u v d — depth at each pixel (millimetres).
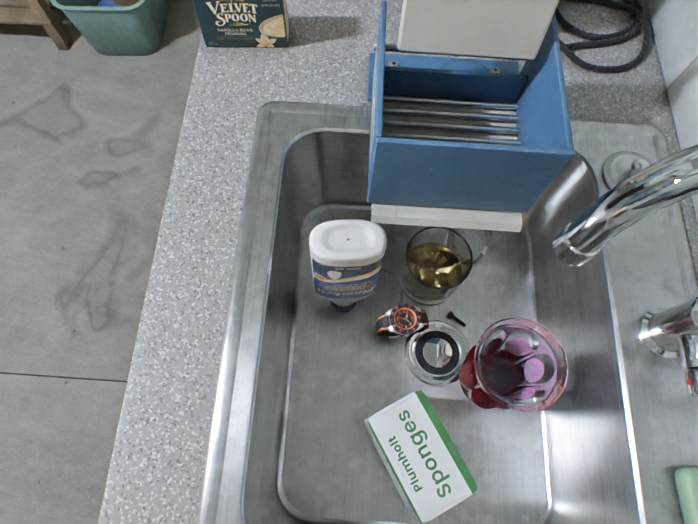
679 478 452
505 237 744
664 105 629
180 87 1749
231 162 586
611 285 536
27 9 1695
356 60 646
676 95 616
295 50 651
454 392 659
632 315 523
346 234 508
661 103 630
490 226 558
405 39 495
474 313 700
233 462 464
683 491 447
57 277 1483
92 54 1798
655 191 242
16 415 1337
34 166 1622
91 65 1779
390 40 660
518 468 626
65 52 1800
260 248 544
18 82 1747
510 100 598
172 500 454
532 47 494
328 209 756
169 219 558
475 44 495
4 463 1292
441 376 667
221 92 624
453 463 563
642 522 453
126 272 1493
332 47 654
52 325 1430
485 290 712
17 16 1682
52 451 1306
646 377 500
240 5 589
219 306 522
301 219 734
